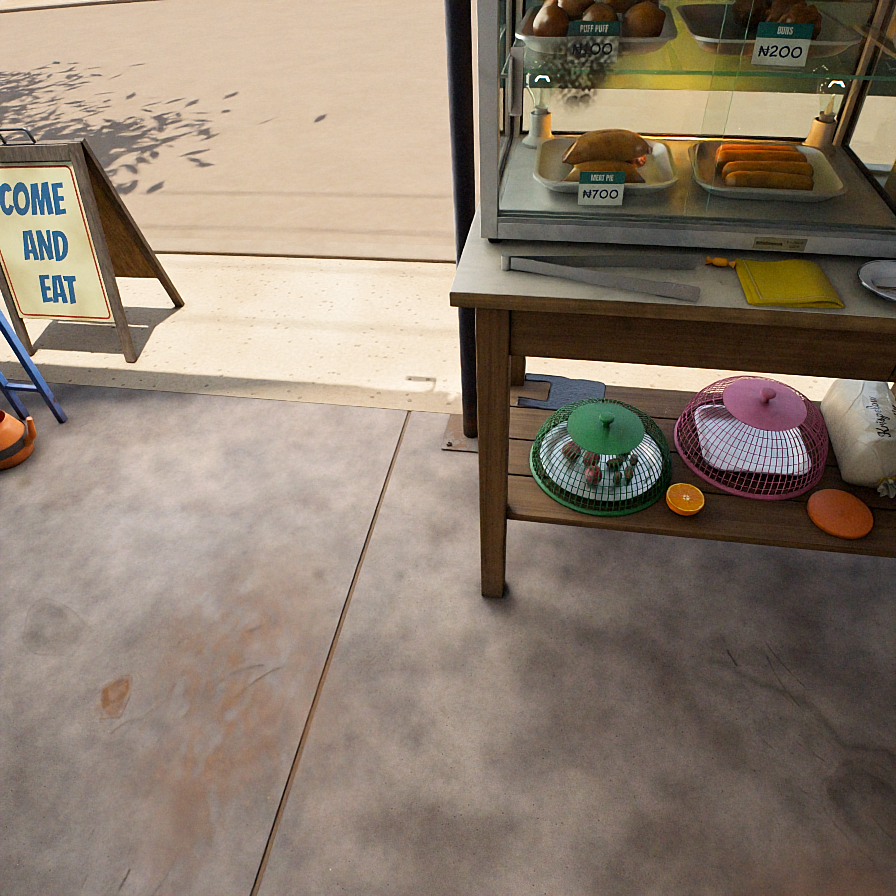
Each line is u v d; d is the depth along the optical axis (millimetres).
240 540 1570
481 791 1130
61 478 1758
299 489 1685
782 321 788
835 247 841
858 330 777
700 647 1307
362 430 1839
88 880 1048
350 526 1586
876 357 842
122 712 1264
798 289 796
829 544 1141
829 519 1165
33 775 1178
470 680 1282
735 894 992
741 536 1165
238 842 1085
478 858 1053
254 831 1097
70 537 1602
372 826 1096
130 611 1436
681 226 860
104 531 1611
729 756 1148
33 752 1210
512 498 1260
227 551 1548
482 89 782
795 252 881
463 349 1574
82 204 1879
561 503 1239
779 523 1181
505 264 869
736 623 1341
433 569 1482
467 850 1062
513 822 1090
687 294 797
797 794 1093
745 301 795
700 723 1195
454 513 1600
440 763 1168
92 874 1054
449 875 1036
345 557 1518
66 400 2014
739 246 865
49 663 1349
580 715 1219
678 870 1023
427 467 1720
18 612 1445
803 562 1441
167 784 1160
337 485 1688
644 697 1238
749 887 998
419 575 1471
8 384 1866
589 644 1326
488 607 1402
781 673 1255
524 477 1299
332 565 1503
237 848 1078
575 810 1098
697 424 1272
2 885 1044
